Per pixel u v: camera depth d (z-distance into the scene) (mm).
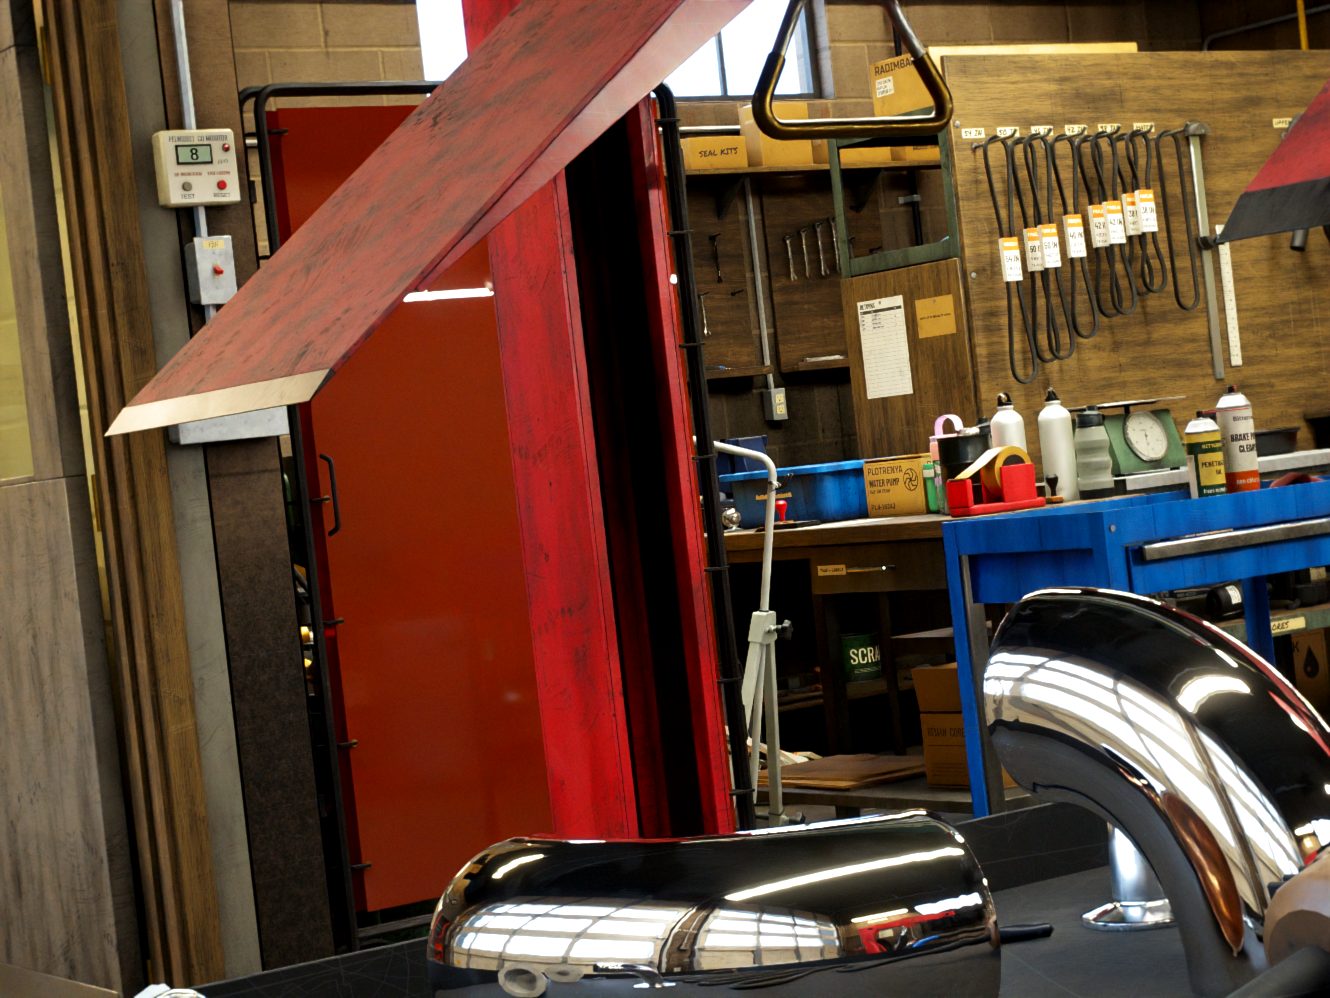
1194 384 7760
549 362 3882
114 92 4858
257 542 4985
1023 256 7430
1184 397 7157
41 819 5198
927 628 10432
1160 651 947
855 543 7092
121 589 4886
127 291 4853
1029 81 7474
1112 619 965
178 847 4855
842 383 10266
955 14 10660
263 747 4972
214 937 4883
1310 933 798
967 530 5019
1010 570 4997
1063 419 6894
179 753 4864
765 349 10050
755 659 6548
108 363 4858
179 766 4863
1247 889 908
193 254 4902
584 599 3869
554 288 3854
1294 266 8006
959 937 852
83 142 4852
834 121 3796
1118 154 7642
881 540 6753
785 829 876
